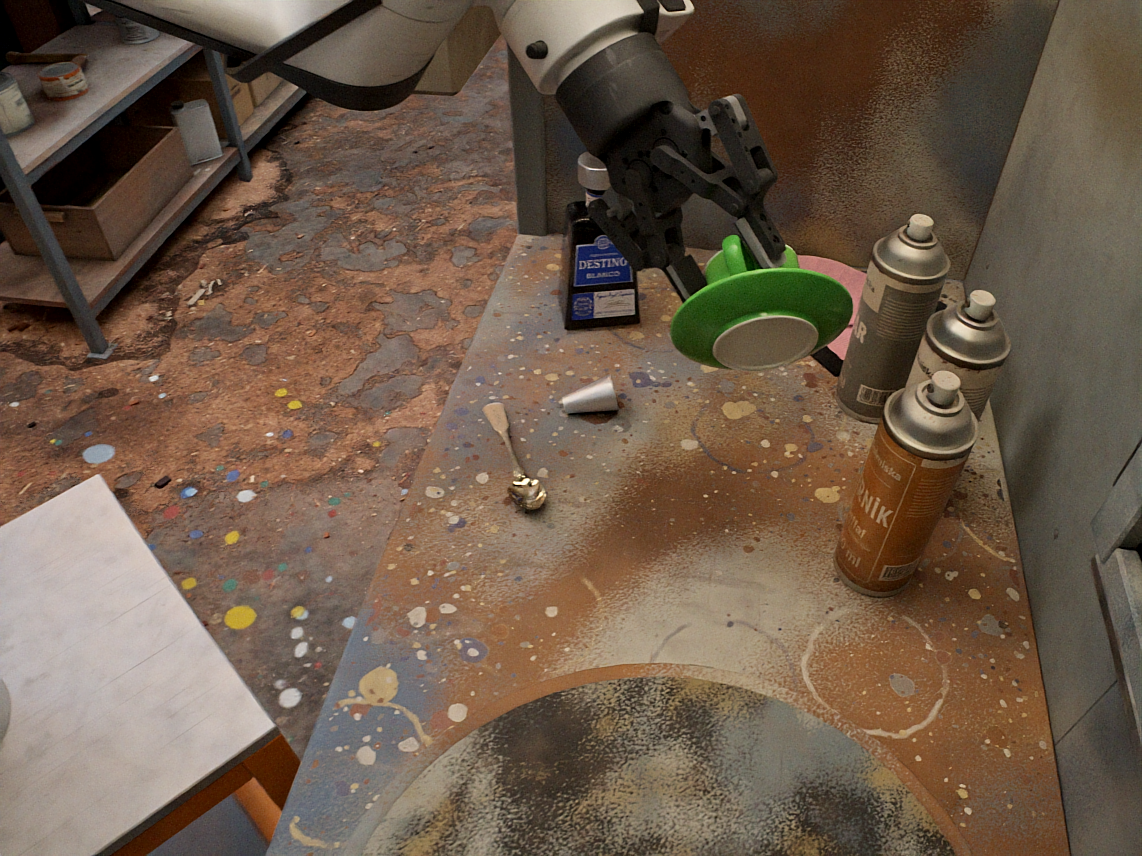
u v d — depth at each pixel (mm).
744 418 806
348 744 573
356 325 2199
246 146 2632
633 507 728
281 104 2798
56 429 1909
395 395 2023
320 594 1635
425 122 3005
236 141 2565
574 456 766
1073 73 696
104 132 2357
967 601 671
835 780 490
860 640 645
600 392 783
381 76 510
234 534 1724
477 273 2369
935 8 764
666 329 893
